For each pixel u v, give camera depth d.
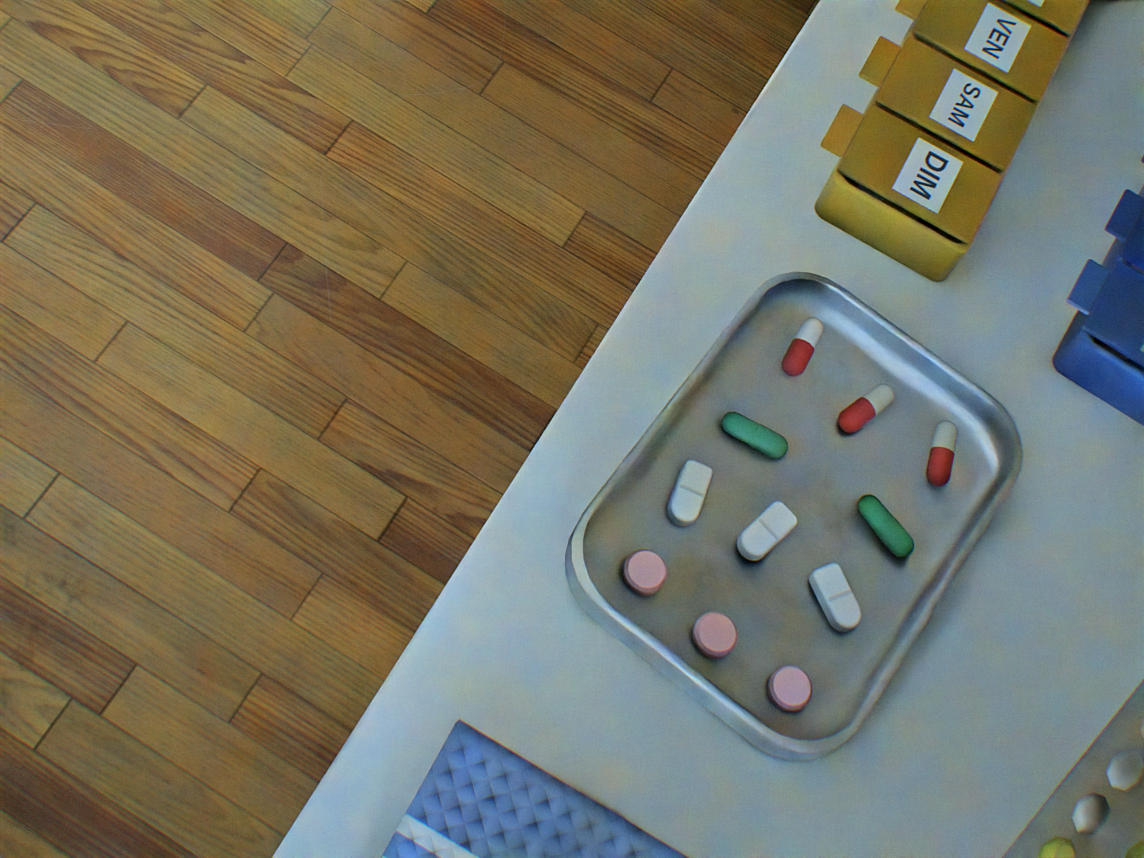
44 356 1.396
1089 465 0.600
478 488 1.412
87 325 1.413
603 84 1.597
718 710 0.531
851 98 0.648
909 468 0.583
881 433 0.587
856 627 0.556
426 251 1.494
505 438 1.434
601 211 1.541
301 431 1.406
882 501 0.576
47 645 1.302
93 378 1.395
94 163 1.475
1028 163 0.649
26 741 1.272
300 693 1.319
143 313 1.426
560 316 1.490
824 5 0.664
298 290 1.458
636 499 0.561
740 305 0.603
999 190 0.642
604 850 0.511
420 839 0.504
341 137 1.526
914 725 0.550
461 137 1.548
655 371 0.586
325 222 1.489
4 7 1.523
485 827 0.508
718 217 0.616
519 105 1.572
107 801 1.264
